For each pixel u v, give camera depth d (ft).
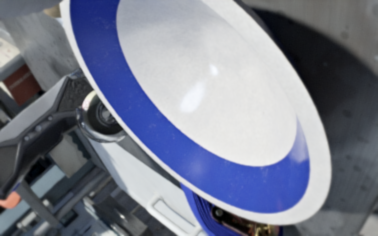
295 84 0.357
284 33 0.614
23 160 1.333
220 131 0.796
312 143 0.399
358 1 0.458
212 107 0.804
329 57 0.570
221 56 0.744
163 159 0.881
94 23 0.718
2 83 2.966
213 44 0.736
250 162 0.720
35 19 1.643
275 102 0.617
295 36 0.599
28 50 2.197
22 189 3.137
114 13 0.696
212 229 1.048
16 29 2.076
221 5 0.360
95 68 0.822
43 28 1.641
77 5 0.654
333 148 0.715
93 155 3.831
